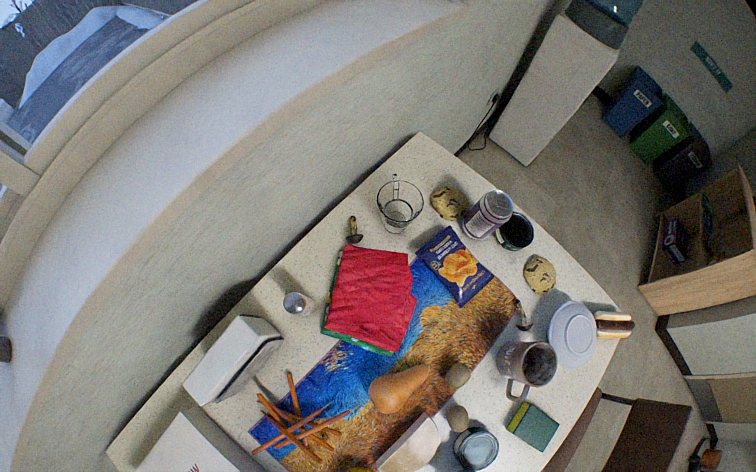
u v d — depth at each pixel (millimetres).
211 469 346
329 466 403
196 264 356
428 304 493
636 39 1015
